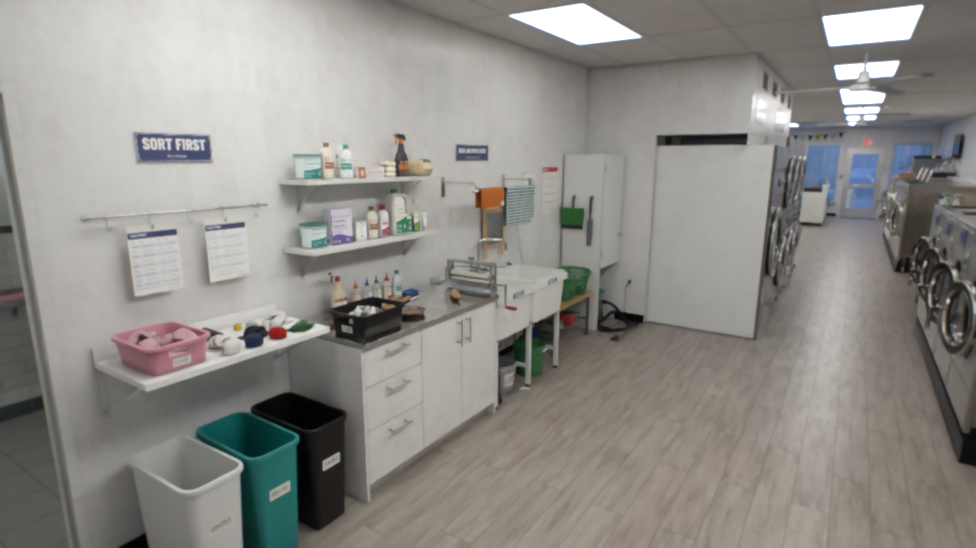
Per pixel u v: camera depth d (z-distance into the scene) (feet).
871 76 21.364
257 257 9.465
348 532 8.922
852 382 14.965
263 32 9.066
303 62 9.773
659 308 20.083
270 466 7.897
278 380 10.128
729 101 17.401
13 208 6.729
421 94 12.465
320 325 9.183
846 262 32.333
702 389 14.486
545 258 18.627
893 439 11.927
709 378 15.212
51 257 7.002
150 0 7.605
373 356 9.336
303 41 9.722
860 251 36.197
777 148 17.124
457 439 11.879
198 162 8.423
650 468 10.787
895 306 22.701
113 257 7.597
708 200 18.508
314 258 10.007
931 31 13.879
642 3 11.441
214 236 8.566
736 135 19.110
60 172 6.976
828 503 9.705
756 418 12.875
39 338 7.106
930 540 8.769
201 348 7.443
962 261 12.837
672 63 18.141
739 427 12.442
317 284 10.622
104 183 7.400
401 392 10.067
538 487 10.154
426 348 10.535
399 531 8.949
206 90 8.396
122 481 8.045
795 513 9.429
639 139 19.166
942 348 14.115
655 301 20.121
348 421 9.571
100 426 7.712
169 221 8.167
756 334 18.397
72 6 6.877
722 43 15.388
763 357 16.831
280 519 8.217
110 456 7.868
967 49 16.140
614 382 14.924
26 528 8.998
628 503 9.690
